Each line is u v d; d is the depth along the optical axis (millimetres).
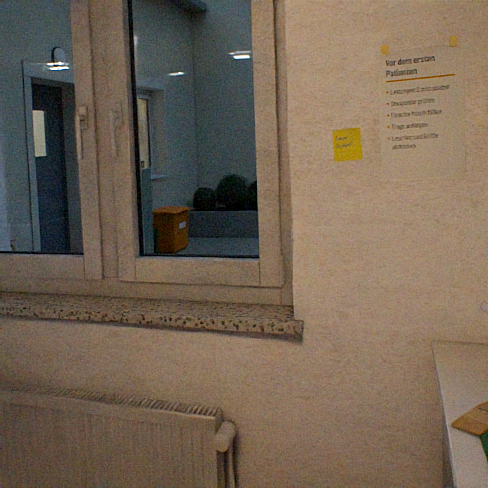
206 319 1667
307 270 1587
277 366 1641
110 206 1949
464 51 1403
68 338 1898
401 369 1516
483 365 1300
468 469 905
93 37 1922
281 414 1647
